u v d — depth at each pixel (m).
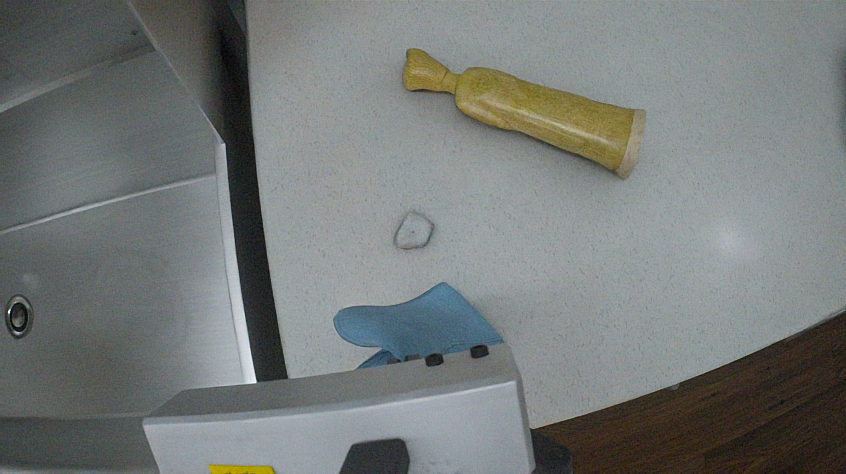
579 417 1.235
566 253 0.440
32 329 0.715
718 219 0.443
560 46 0.491
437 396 0.102
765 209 0.444
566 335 0.422
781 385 1.219
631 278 0.433
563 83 0.481
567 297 0.430
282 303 0.435
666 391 1.240
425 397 0.102
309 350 0.425
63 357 0.703
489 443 0.101
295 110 0.480
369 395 0.106
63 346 0.708
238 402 0.114
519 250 0.442
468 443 0.102
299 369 0.421
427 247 0.445
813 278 0.424
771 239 0.436
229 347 0.707
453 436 0.102
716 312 0.421
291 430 0.104
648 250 0.438
